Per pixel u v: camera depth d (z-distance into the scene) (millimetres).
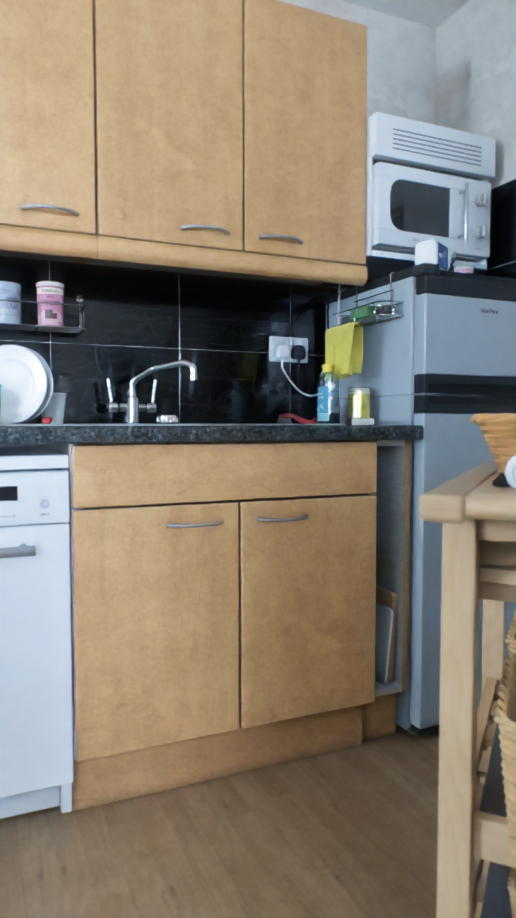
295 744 1773
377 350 1993
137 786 1601
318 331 2316
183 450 1533
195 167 1784
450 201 2086
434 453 1821
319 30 1914
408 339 1852
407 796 1607
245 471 1599
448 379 1828
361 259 2008
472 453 1875
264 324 2231
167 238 1763
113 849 1407
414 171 2025
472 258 2173
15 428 1365
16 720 1415
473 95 2294
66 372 1978
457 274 1890
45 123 1625
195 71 1771
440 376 1816
